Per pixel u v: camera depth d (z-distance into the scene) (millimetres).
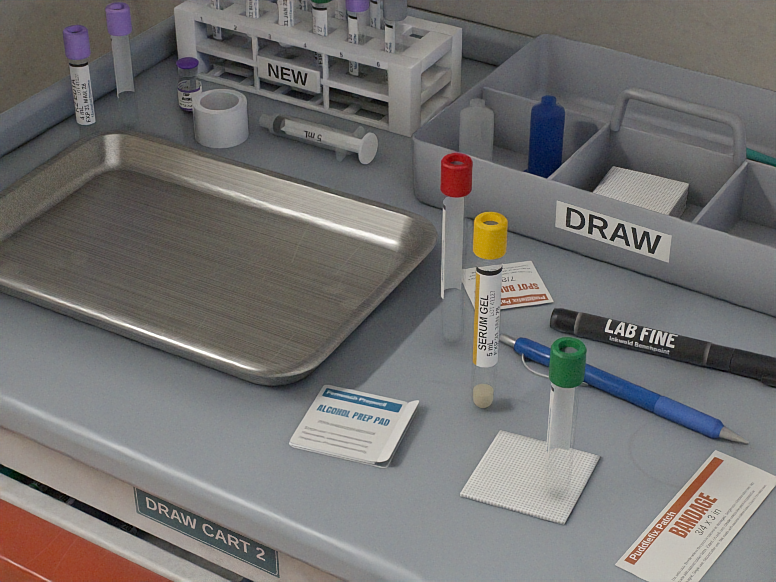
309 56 1008
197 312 799
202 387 750
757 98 930
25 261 840
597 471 697
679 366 764
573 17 1080
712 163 869
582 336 782
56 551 770
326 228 868
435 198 886
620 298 815
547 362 758
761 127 937
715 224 835
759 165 853
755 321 797
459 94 1013
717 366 757
